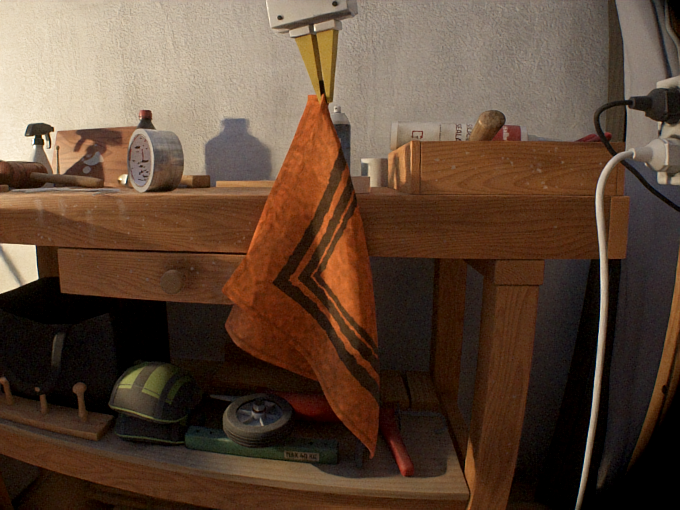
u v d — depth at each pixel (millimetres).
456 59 928
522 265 477
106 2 1068
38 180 883
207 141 1055
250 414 629
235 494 596
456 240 488
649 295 578
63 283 595
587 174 456
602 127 878
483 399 511
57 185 917
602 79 868
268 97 1012
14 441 673
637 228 637
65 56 1103
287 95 1005
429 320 994
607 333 805
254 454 618
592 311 842
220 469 590
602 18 853
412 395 771
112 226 568
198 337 1106
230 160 1046
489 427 503
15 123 1155
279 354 517
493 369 496
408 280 995
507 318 488
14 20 1130
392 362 1019
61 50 1104
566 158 459
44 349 748
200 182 830
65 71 1108
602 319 345
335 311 492
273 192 520
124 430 650
